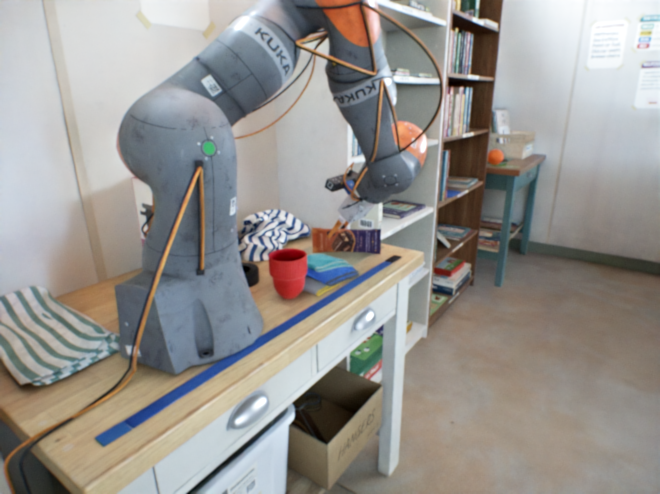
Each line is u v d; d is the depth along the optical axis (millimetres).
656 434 1624
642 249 3094
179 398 651
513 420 1710
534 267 3224
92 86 974
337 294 988
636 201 3035
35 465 963
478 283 2959
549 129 3226
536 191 3402
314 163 1436
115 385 675
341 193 1407
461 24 2136
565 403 1799
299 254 989
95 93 982
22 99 867
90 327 789
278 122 1476
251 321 799
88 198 1011
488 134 2586
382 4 1370
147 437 577
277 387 834
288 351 783
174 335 698
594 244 3268
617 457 1524
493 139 3096
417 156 982
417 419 1722
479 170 2678
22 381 665
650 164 2928
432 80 1789
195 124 632
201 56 723
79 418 611
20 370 692
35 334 808
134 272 1123
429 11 1822
